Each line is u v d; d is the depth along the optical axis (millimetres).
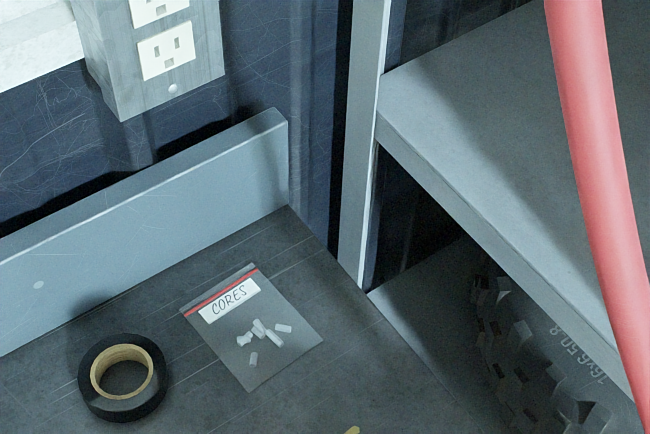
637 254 318
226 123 706
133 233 666
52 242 620
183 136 691
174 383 664
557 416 814
